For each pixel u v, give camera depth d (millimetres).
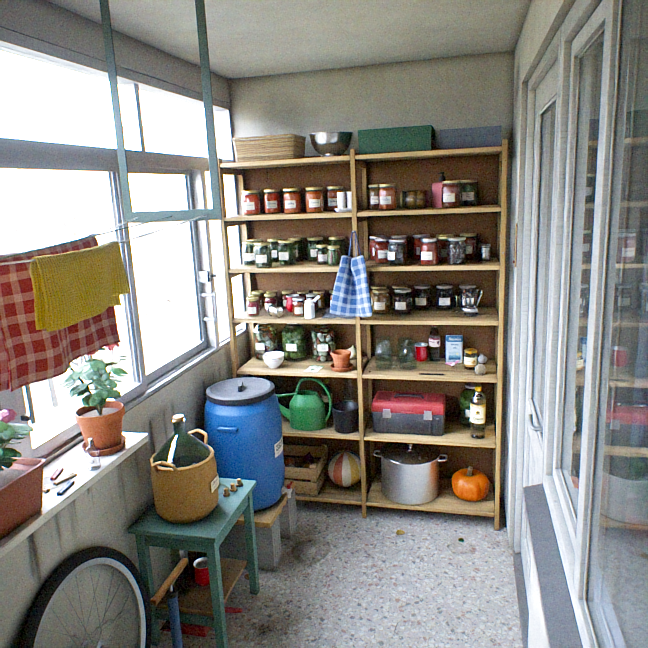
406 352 3430
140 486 2462
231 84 3327
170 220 1859
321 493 3432
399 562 2927
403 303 3128
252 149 3074
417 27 2422
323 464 3545
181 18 2149
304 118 3271
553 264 1695
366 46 2705
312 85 3221
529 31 2194
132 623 2413
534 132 2499
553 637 1272
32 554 1853
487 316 3033
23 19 1796
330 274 3435
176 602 2131
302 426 3335
